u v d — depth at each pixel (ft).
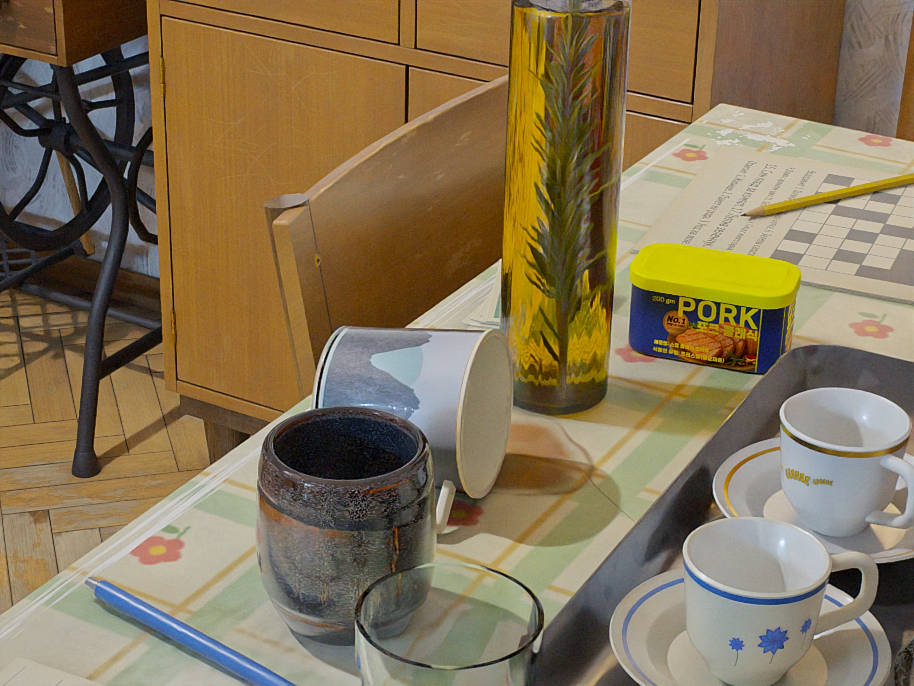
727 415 3.487
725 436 3.299
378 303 4.081
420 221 4.238
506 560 3.045
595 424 3.447
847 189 4.396
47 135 8.366
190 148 7.318
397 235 4.155
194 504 3.174
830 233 4.218
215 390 7.730
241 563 3.020
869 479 2.988
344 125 6.918
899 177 4.468
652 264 3.665
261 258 7.347
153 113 7.345
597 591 2.878
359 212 3.998
